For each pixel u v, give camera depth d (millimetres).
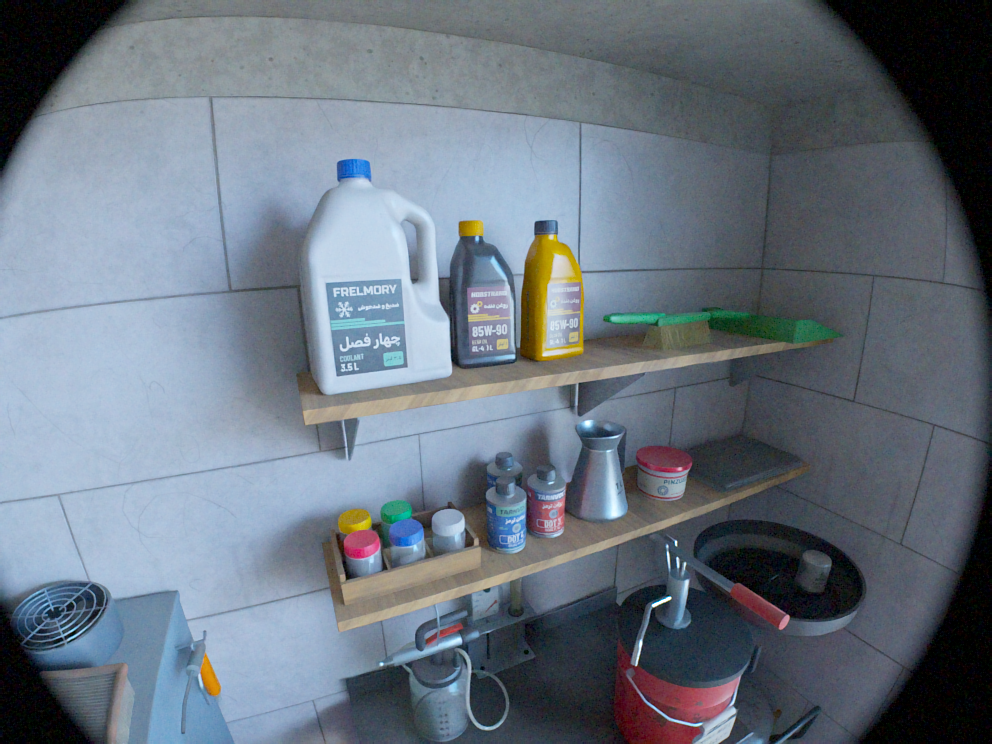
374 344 614
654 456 971
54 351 599
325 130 677
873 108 801
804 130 966
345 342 597
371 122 700
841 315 970
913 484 854
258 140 643
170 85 576
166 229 625
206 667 695
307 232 569
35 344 585
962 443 747
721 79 881
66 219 565
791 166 1017
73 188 558
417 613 975
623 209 927
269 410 750
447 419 886
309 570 849
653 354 801
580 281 765
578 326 783
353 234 568
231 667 832
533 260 732
